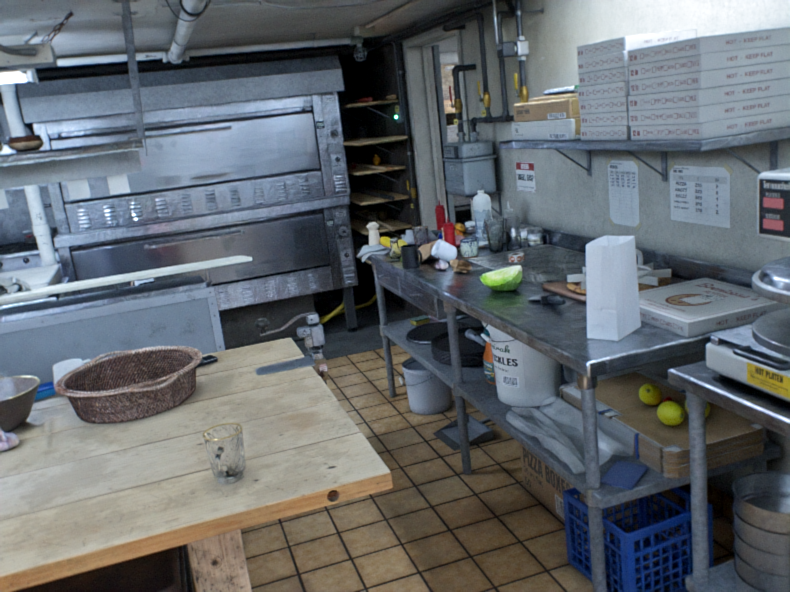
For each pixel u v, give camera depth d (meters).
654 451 2.313
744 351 1.745
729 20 2.344
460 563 2.697
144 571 1.741
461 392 3.168
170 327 2.693
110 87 4.709
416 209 5.373
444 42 6.236
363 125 6.376
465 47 4.189
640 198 2.929
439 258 3.362
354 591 2.611
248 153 5.180
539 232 3.572
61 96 4.623
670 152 2.713
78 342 2.605
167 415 2.055
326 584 2.667
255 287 5.380
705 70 2.022
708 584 2.056
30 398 2.057
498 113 3.951
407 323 4.238
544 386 2.878
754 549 1.890
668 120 2.168
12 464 1.854
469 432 3.746
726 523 2.755
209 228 5.228
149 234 5.112
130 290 2.843
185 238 5.159
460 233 4.117
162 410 2.071
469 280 3.119
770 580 1.885
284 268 5.417
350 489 1.560
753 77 2.071
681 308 2.252
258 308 5.563
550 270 3.032
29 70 3.241
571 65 3.217
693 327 2.124
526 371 2.854
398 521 3.019
